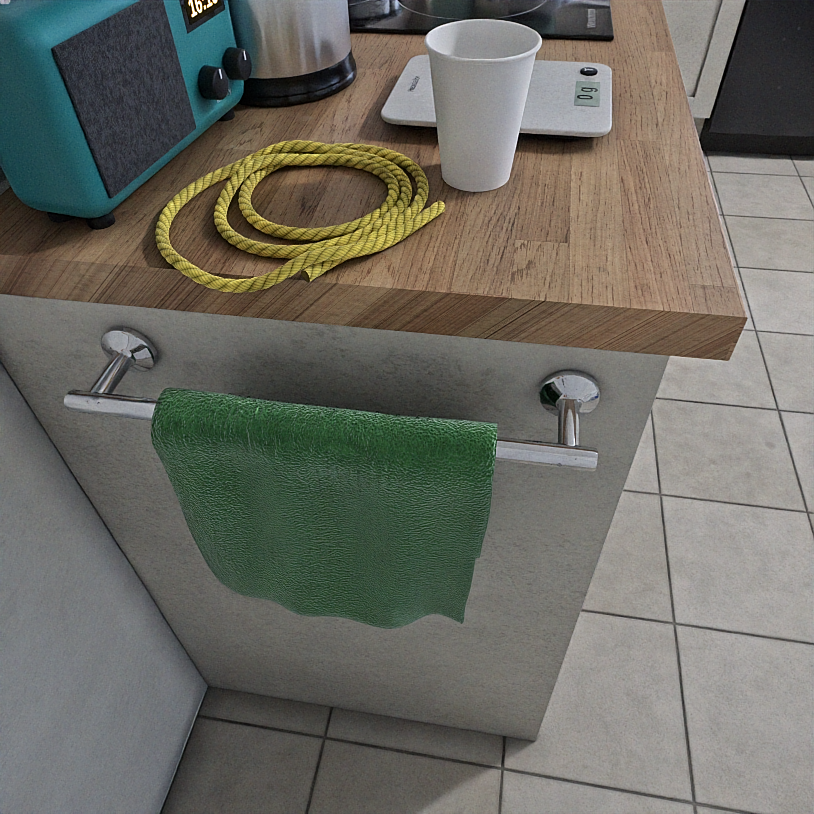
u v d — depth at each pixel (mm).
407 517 532
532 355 507
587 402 517
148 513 780
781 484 1470
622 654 1218
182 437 504
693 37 2217
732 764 1090
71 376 619
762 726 1129
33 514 691
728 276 483
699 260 498
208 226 546
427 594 630
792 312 1872
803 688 1171
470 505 508
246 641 1013
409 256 510
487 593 784
